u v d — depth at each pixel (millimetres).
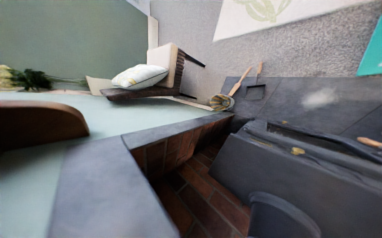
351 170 224
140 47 1315
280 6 549
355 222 176
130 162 177
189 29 997
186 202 341
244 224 304
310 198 211
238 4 674
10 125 160
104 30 1021
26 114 166
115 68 1240
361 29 416
